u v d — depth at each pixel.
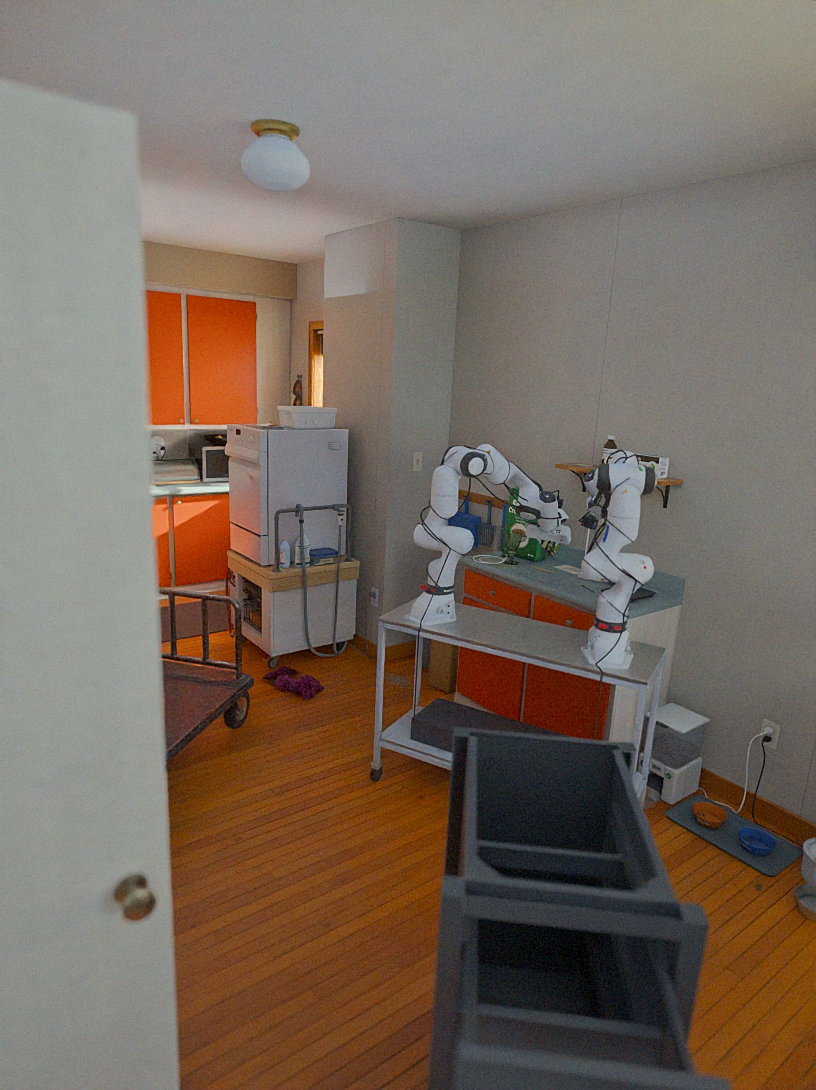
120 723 0.999
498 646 2.629
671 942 1.221
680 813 2.930
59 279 0.830
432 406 4.135
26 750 0.929
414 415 4.070
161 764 1.052
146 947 1.108
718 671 3.009
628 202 3.106
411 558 4.302
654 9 1.558
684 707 3.163
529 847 1.501
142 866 1.072
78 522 0.904
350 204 3.491
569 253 3.393
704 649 3.051
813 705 2.706
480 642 2.663
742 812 2.963
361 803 2.901
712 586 2.988
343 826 2.748
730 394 2.832
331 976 2.064
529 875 1.854
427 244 3.860
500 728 2.923
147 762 1.038
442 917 1.205
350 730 3.489
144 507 0.951
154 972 1.128
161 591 3.338
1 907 0.956
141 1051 1.147
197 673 3.378
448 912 1.202
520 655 2.594
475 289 3.940
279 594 4.015
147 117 2.393
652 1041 1.240
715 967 2.161
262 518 3.971
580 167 2.719
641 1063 1.240
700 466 2.971
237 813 2.797
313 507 4.037
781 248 2.614
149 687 1.013
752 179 2.670
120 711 0.995
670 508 3.107
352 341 4.197
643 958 1.382
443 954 1.224
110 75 2.057
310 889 2.406
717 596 2.975
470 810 1.432
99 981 1.071
